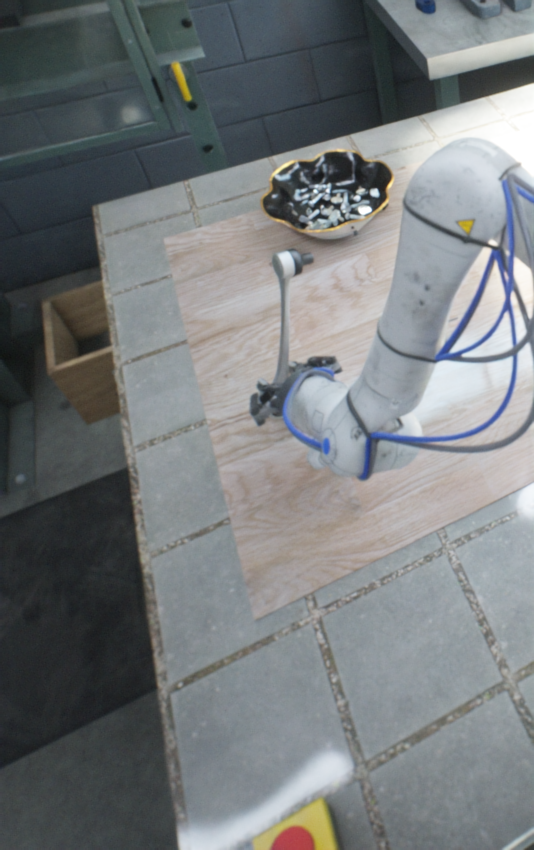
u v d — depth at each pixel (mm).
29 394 2071
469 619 876
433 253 626
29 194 2239
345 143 1621
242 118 2414
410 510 976
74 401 1948
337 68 2464
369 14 2285
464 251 621
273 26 2276
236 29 2229
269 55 2327
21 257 2348
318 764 768
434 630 867
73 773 1428
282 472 1018
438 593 898
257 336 1202
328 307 1250
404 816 736
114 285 1293
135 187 2385
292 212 1403
